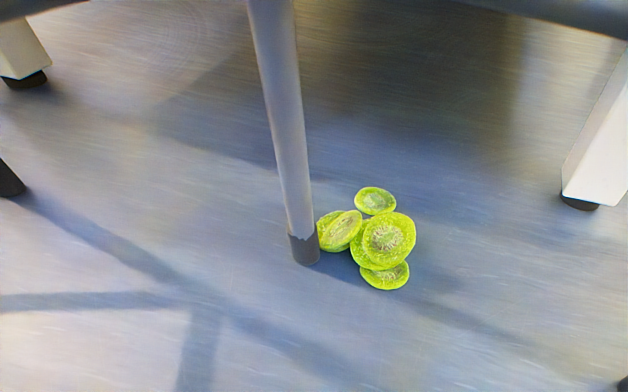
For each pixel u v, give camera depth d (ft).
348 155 1.244
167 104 1.342
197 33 1.728
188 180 1.102
